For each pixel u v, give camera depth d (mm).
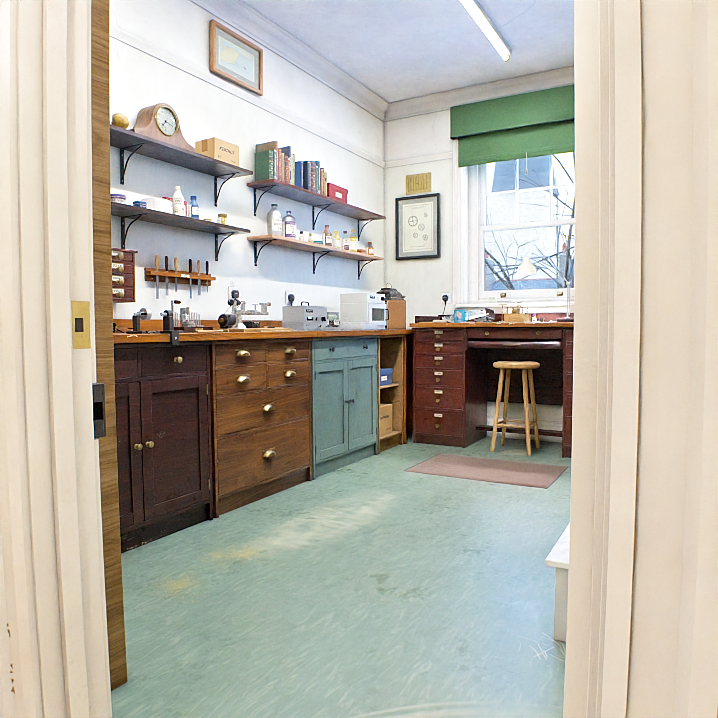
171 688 1491
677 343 448
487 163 4851
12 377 899
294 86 4158
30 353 912
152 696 1456
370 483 3507
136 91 2989
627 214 461
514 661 1612
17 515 912
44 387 934
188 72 3281
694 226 436
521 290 4930
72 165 965
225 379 2900
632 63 451
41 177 919
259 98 3832
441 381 4575
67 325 953
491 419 4971
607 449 493
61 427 947
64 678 966
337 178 4681
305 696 1463
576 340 619
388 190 5349
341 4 3564
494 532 2650
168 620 1851
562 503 3072
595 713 543
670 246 447
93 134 1398
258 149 3783
